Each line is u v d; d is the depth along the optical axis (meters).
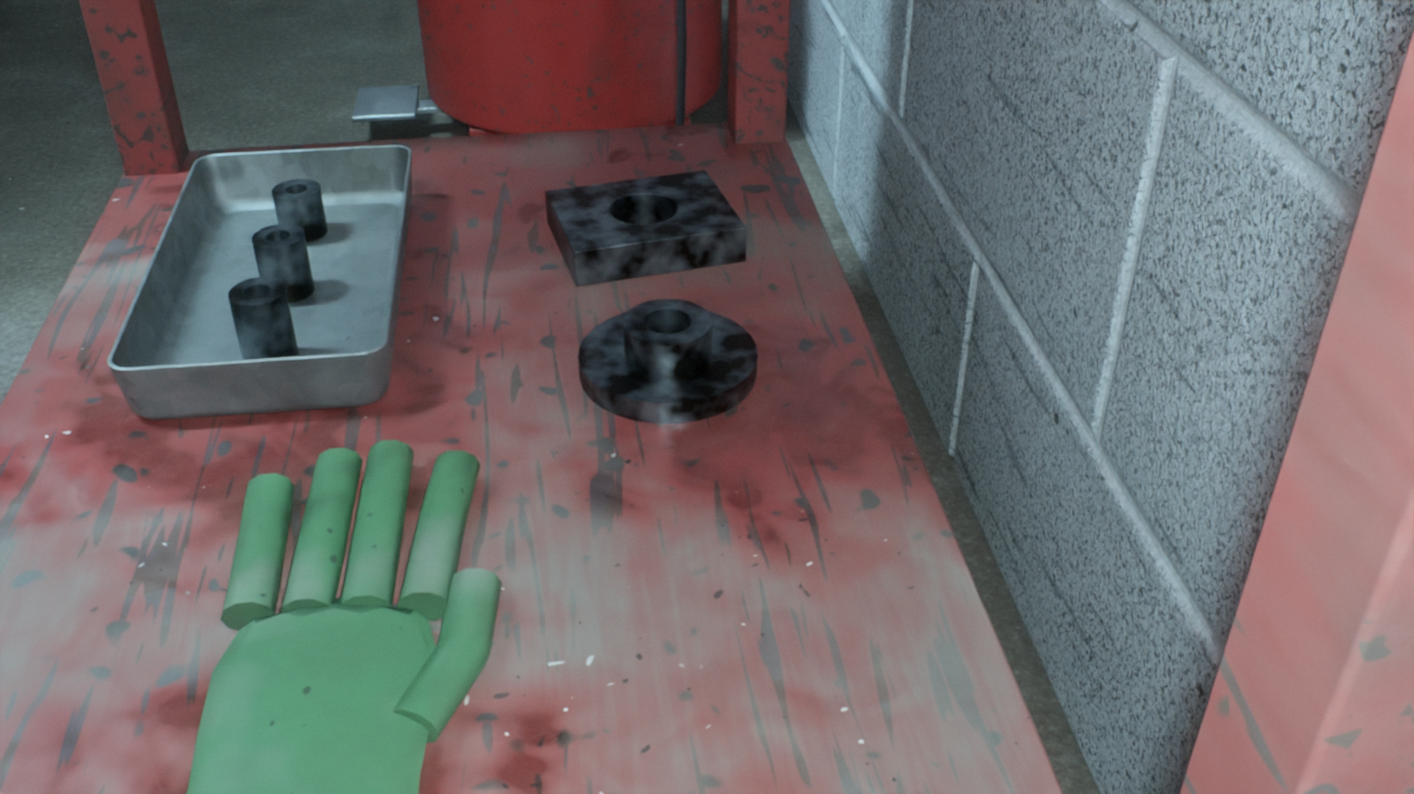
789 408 0.659
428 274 0.767
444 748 0.485
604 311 0.734
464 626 0.514
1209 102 0.539
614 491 0.606
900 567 0.564
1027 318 0.766
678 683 0.511
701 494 0.604
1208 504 0.563
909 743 0.486
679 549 0.573
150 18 0.834
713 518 0.590
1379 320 0.207
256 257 0.723
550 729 0.492
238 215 0.823
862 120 1.132
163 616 0.540
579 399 0.665
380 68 1.548
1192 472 0.576
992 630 0.534
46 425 0.647
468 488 0.588
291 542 0.577
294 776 0.456
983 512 0.874
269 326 0.662
